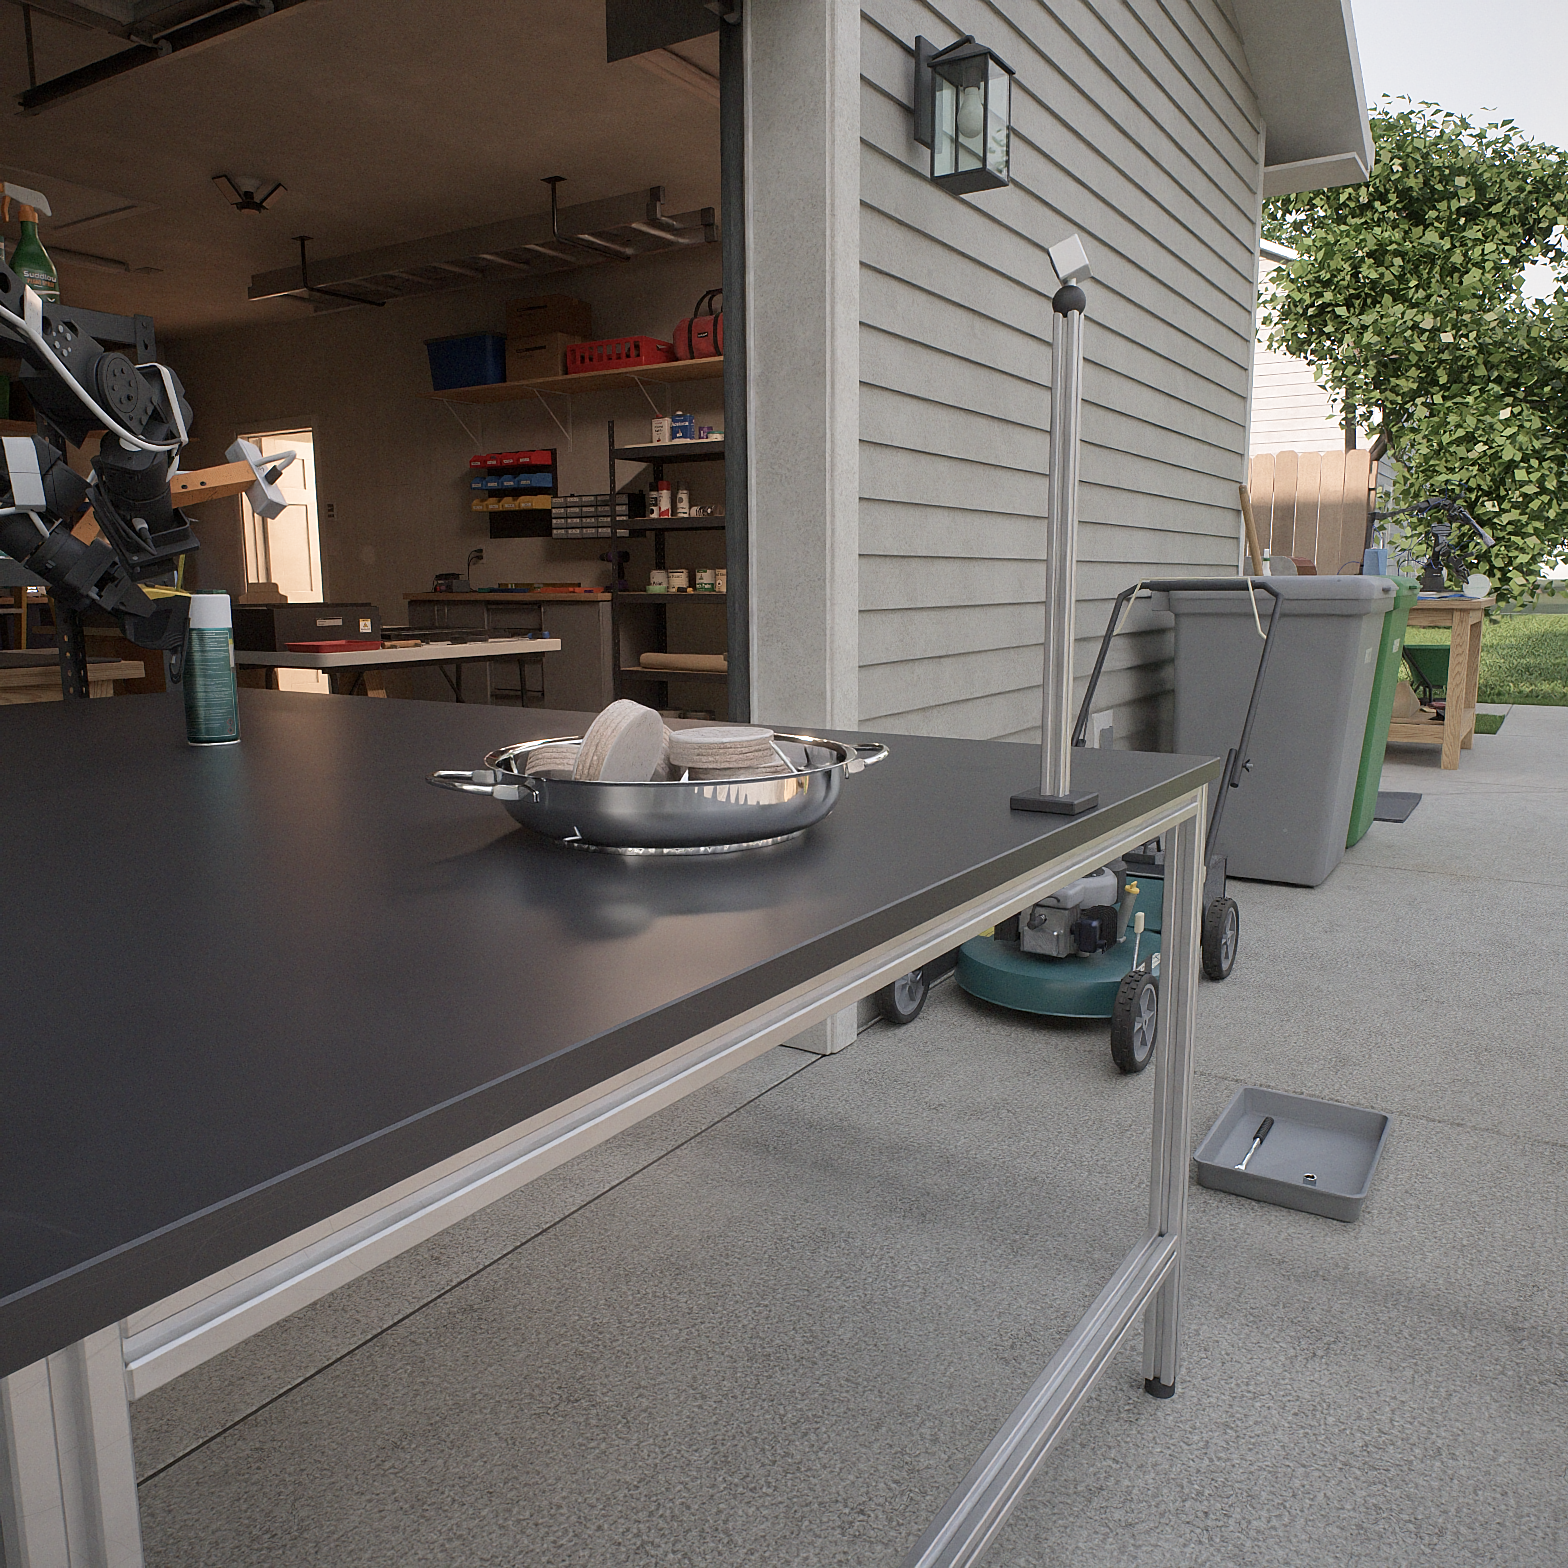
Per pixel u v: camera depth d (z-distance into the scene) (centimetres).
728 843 91.8
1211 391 479.7
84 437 118.9
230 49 407.5
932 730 295.5
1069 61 332.7
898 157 258.5
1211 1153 211.2
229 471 129.2
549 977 64.1
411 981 63.6
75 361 109.8
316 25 390.4
